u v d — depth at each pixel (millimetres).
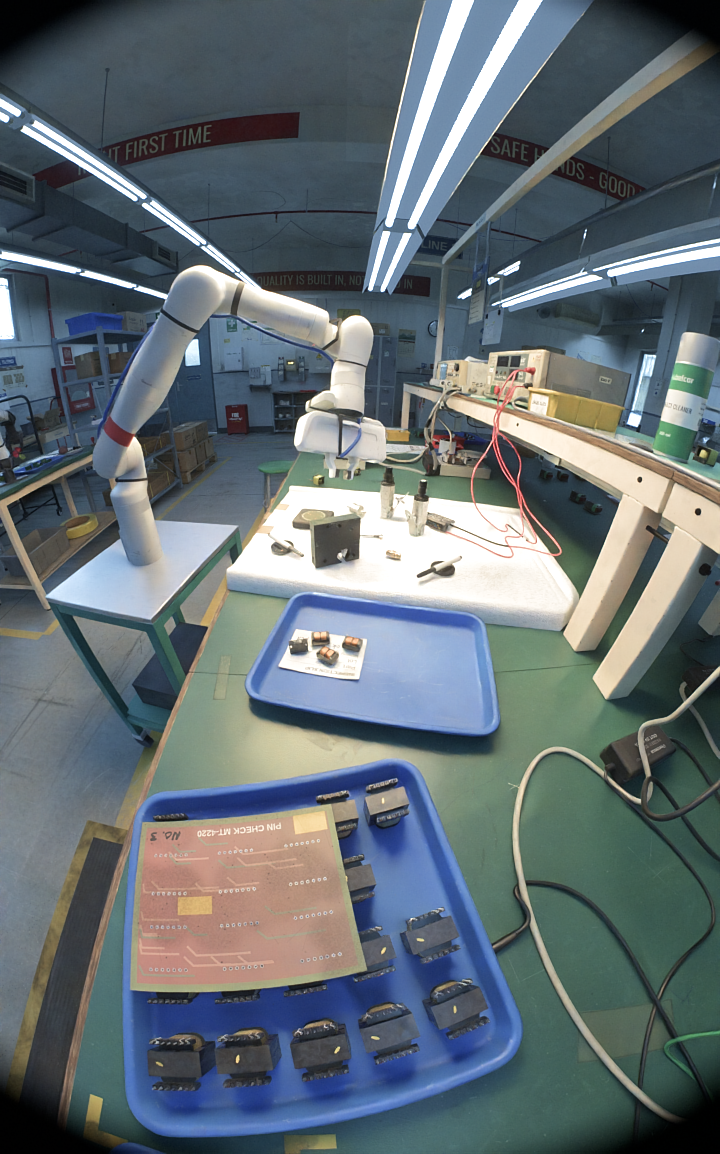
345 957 176
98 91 722
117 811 830
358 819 291
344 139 1478
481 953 190
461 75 263
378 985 182
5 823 673
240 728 410
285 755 384
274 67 897
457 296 4784
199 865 226
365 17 564
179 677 742
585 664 522
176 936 172
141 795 314
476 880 264
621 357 5443
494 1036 135
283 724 421
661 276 794
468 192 2465
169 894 199
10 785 785
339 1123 81
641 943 179
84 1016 113
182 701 435
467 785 356
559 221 2653
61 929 485
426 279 4814
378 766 349
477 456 1552
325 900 214
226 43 653
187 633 1136
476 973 186
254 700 450
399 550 764
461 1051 129
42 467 1519
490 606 599
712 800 289
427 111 350
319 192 2667
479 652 529
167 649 692
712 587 749
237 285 503
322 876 232
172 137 1306
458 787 355
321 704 449
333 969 168
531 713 442
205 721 413
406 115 375
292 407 6002
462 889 237
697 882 212
